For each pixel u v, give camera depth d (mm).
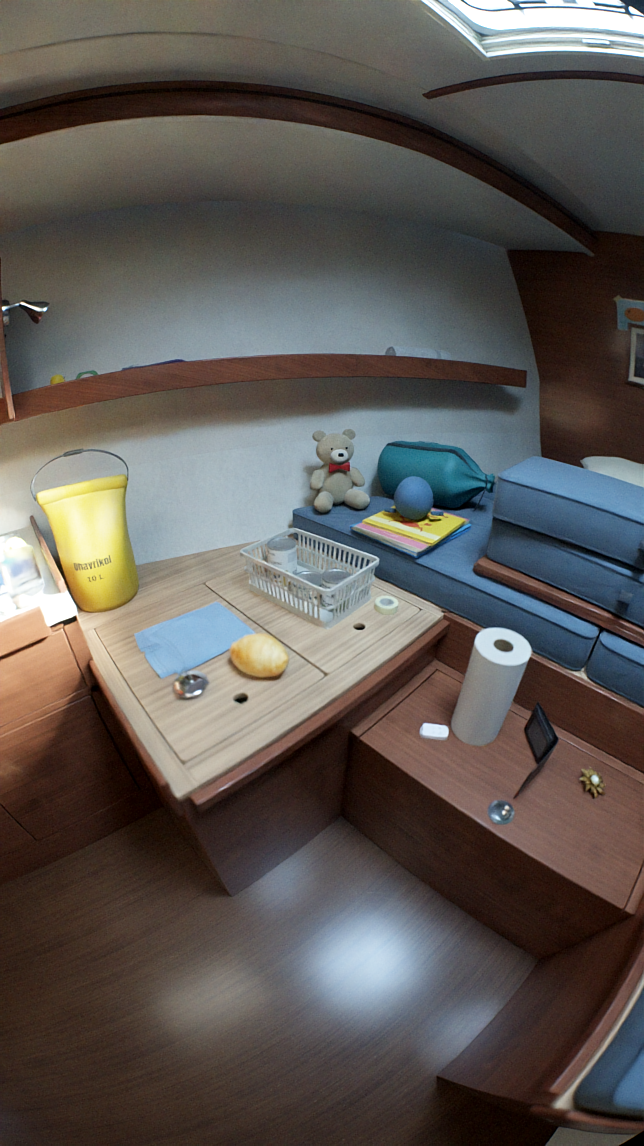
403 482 1034
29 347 943
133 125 437
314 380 1281
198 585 1096
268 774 681
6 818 705
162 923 731
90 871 836
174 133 522
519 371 1327
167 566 1202
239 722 678
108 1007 490
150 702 719
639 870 404
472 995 508
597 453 1453
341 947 683
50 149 433
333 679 765
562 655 724
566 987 325
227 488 1290
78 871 829
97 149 506
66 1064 298
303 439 1340
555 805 586
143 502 1209
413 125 568
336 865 892
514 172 730
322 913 771
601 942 361
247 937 714
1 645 608
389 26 218
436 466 1166
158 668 797
